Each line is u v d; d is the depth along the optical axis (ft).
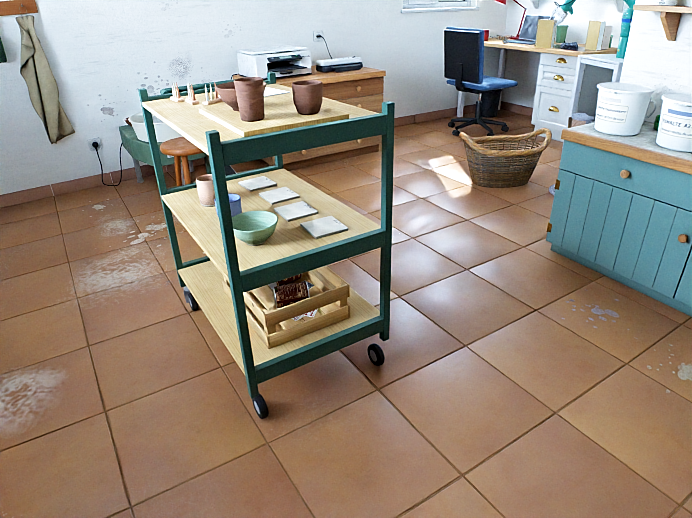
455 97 16.038
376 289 7.001
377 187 10.574
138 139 9.667
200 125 4.185
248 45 11.766
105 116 10.697
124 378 5.485
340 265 7.635
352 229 4.838
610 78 12.799
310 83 4.260
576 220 7.089
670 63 6.684
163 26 10.582
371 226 4.887
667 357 5.516
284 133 3.720
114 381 5.443
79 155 10.729
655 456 4.334
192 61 11.223
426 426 4.781
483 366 5.517
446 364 5.568
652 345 5.727
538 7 14.723
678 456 4.316
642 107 6.259
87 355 5.853
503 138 10.801
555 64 12.643
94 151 10.867
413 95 15.079
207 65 11.443
